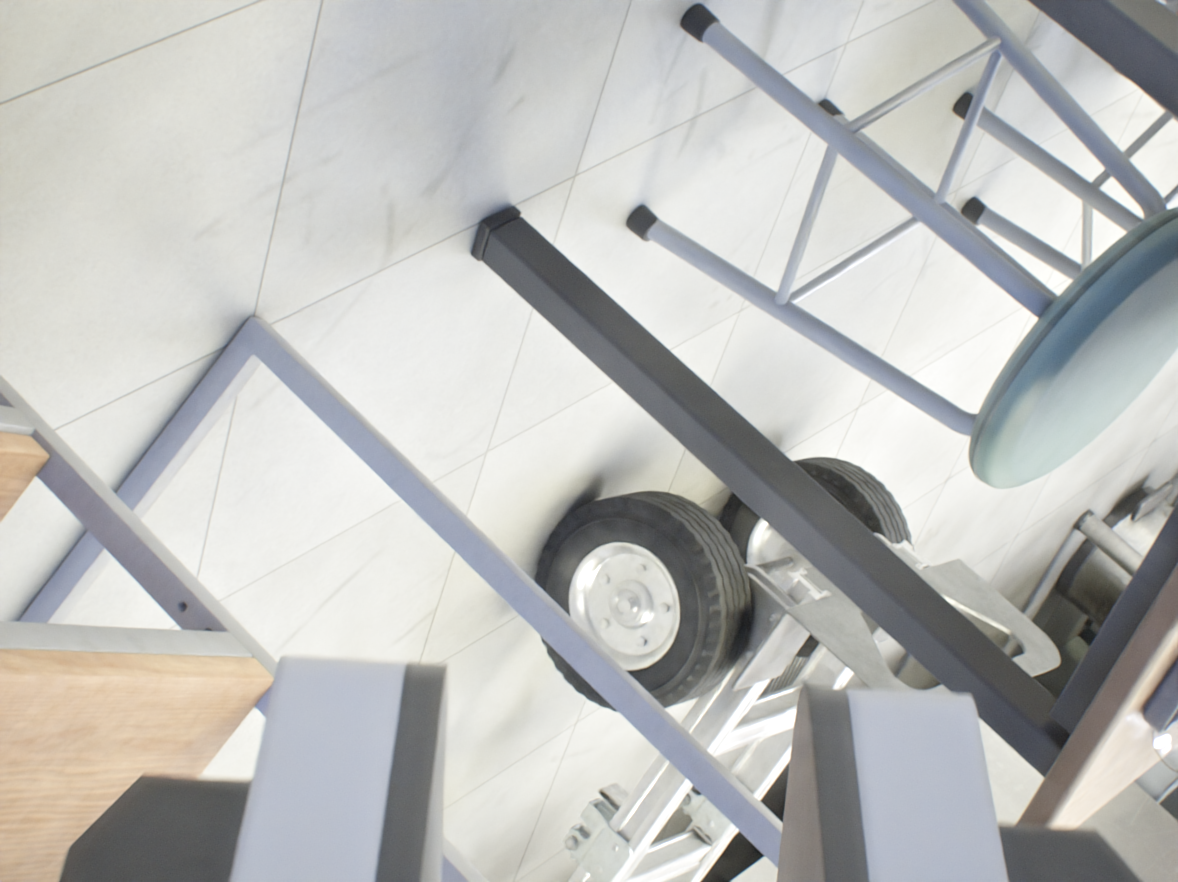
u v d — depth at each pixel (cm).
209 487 253.7
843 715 10.9
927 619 236.2
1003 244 365.9
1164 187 399.4
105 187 209.4
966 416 262.9
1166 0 322.3
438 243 253.4
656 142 271.4
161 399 236.7
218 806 10.8
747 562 355.3
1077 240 387.2
